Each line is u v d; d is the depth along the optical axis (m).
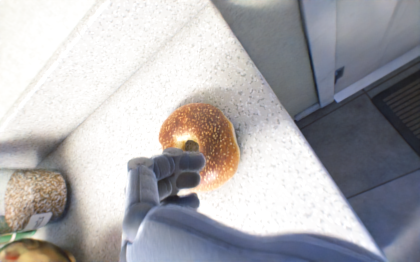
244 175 0.247
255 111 0.248
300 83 0.714
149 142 0.320
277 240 0.079
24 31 0.253
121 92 0.360
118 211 0.335
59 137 0.411
